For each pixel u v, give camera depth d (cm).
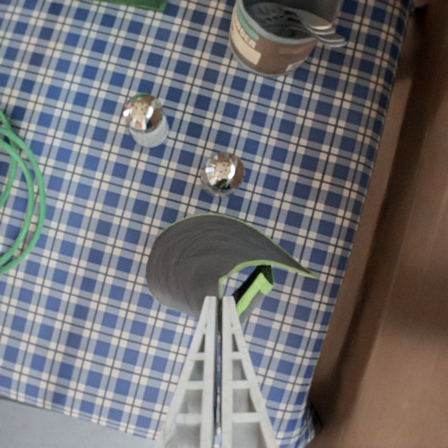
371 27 47.2
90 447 89.4
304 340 46.9
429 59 53.7
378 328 49.1
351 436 46.9
